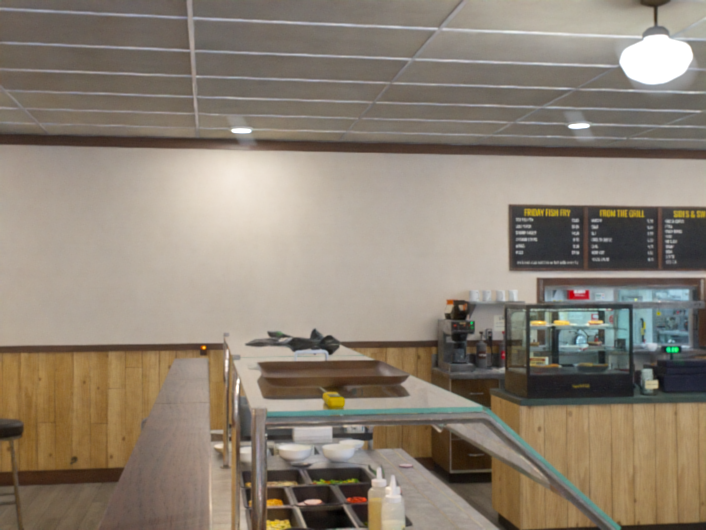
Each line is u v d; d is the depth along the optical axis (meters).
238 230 7.966
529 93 6.138
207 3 4.186
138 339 7.811
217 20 4.426
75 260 7.745
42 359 7.684
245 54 5.096
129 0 4.144
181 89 5.991
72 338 7.726
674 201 8.614
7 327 7.646
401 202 8.201
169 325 7.854
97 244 7.776
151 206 7.854
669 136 7.917
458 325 7.740
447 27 4.577
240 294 7.956
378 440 8.116
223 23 4.501
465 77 5.664
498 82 5.806
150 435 2.323
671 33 4.708
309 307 8.048
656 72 4.037
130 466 1.921
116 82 5.788
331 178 8.106
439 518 3.285
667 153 8.593
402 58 5.181
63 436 7.696
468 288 8.280
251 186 7.993
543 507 5.875
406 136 7.863
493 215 8.333
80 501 7.051
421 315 8.205
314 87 5.935
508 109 6.686
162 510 1.540
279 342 3.229
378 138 7.965
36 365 7.679
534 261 8.361
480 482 7.684
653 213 8.554
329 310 8.075
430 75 5.608
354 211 8.132
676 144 8.363
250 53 5.047
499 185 8.349
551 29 4.621
